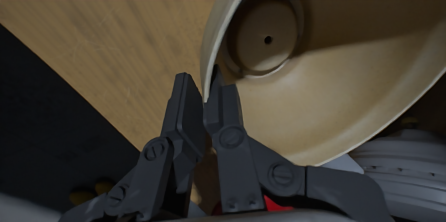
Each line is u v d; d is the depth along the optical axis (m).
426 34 0.122
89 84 0.165
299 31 0.190
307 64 0.193
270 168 0.061
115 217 0.068
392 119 0.142
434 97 0.360
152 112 0.201
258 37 0.168
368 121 0.152
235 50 0.171
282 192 0.056
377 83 0.152
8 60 0.735
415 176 0.235
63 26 0.137
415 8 0.121
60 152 1.034
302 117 0.183
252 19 0.156
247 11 0.155
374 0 0.136
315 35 0.180
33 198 1.173
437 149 0.248
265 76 0.209
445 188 0.217
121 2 0.138
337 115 0.169
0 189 1.068
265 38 0.188
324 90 0.183
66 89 0.850
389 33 0.140
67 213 0.073
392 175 0.245
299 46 0.197
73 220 0.070
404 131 0.285
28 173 1.056
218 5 0.082
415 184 0.230
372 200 0.051
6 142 0.920
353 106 0.163
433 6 0.114
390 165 0.257
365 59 0.158
